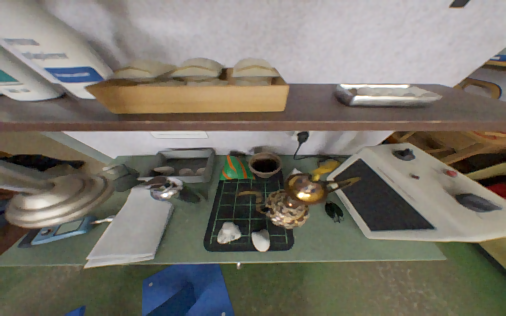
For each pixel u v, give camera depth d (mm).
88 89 156
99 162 1602
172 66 208
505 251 813
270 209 292
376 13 218
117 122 172
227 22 225
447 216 191
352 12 217
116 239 330
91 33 236
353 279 842
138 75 171
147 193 421
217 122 174
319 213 401
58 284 818
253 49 259
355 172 343
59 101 222
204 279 831
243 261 315
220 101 177
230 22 225
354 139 510
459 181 235
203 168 492
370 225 322
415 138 1464
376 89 224
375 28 234
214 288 801
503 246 819
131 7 209
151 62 183
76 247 334
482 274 862
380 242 345
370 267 886
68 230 342
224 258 319
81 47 183
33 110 196
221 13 216
